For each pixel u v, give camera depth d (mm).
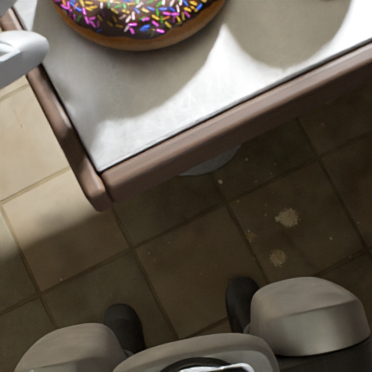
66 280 1289
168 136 345
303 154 1221
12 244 1311
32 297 1299
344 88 355
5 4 225
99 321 1270
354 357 517
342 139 1209
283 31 337
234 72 340
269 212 1226
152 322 1252
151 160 346
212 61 343
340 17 332
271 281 1217
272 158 1232
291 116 366
